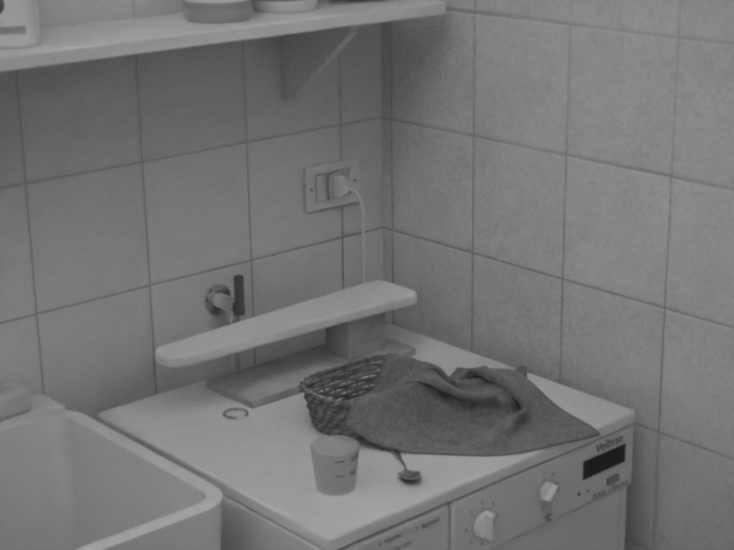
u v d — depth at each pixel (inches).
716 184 80.38
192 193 91.05
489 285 95.70
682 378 85.05
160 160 88.92
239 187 93.41
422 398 82.78
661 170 83.05
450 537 77.18
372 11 87.16
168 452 80.89
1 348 84.41
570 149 87.91
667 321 85.01
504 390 85.12
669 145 82.25
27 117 82.30
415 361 85.89
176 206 90.46
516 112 90.63
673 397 85.87
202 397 88.39
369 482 76.73
